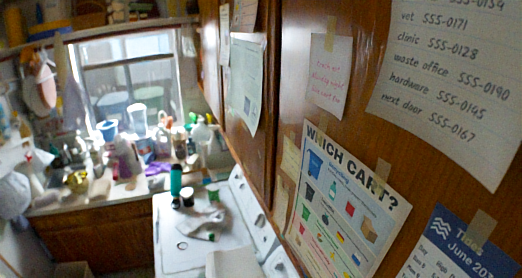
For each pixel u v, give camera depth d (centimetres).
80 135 178.6
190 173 163.8
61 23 118.3
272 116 52.2
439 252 16.9
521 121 9.6
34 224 128.0
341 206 31.2
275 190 57.2
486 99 12.0
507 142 10.6
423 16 15.3
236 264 104.1
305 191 40.8
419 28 16.0
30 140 127.1
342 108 27.9
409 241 20.4
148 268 192.5
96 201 139.7
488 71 11.5
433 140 16.6
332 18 26.4
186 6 142.5
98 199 140.7
